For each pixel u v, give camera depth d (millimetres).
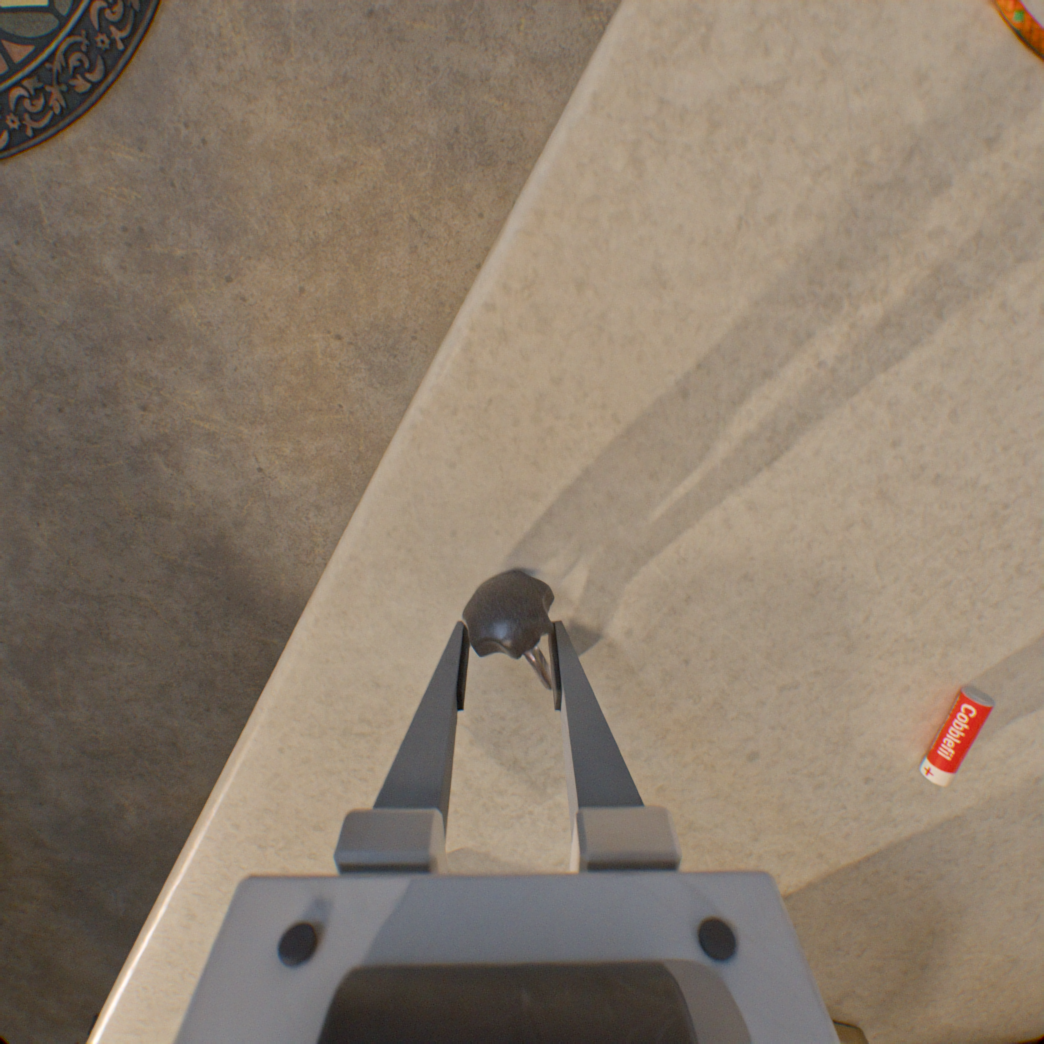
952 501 179
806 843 240
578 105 135
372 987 76
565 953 88
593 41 720
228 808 221
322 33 708
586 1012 72
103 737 1141
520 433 166
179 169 760
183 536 972
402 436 166
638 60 131
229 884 239
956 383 164
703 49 131
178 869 236
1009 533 184
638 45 130
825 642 199
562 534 179
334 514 965
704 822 233
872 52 132
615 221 145
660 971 79
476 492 172
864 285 152
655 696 205
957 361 161
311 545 986
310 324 844
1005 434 170
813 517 179
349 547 179
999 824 239
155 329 839
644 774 221
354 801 222
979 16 129
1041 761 225
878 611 194
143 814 1229
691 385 162
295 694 200
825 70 133
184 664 1076
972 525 182
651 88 134
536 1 702
